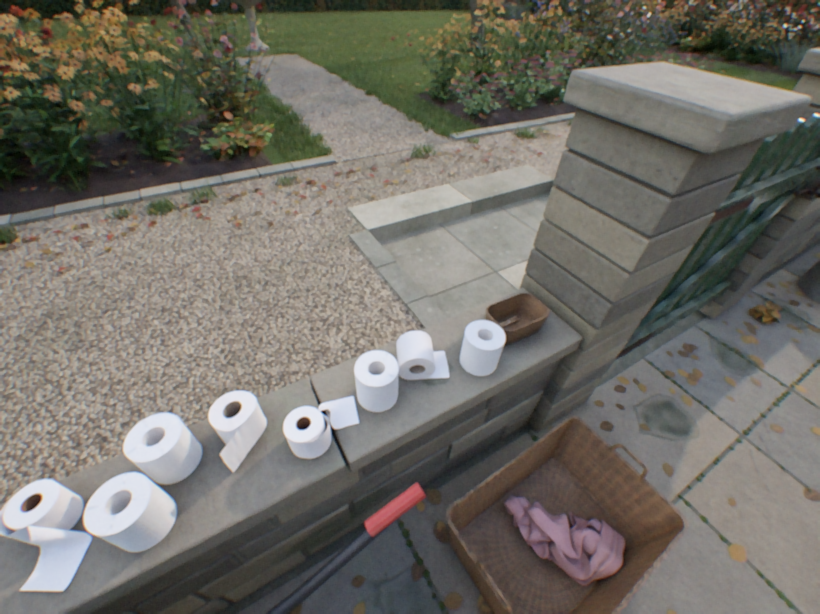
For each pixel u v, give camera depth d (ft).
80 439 4.056
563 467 4.338
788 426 4.870
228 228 7.258
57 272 6.104
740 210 3.599
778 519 4.015
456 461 4.161
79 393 4.473
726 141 2.083
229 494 2.325
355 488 3.110
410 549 3.706
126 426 4.192
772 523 3.984
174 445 2.199
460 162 10.064
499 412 3.839
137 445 2.183
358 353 5.104
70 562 2.024
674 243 2.934
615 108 2.448
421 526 3.859
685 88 2.344
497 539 3.767
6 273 6.038
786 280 7.263
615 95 2.420
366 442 2.615
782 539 3.870
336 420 2.725
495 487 3.703
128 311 5.514
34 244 6.649
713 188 2.656
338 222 7.570
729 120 1.965
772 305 6.677
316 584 2.293
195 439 2.484
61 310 5.474
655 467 4.404
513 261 7.352
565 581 3.523
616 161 2.648
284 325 5.431
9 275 6.004
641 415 4.917
